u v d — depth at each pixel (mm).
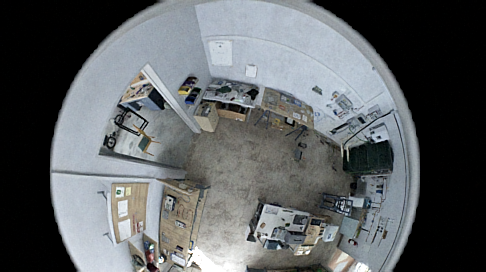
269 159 2399
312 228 1518
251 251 2243
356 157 1746
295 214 1598
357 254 1027
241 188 2359
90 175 277
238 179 2373
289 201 2327
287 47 648
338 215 2259
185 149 2431
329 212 2279
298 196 2332
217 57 1162
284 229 1552
